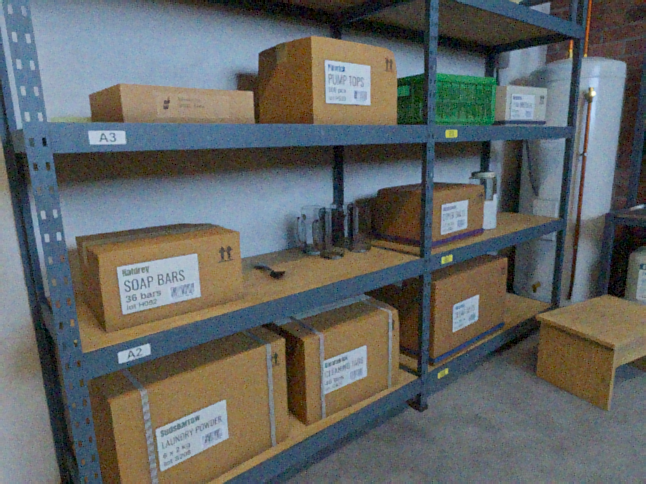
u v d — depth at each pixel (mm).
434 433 1443
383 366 1442
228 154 1436
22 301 1134
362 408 1369
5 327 1119
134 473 950
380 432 1455
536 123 1900
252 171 1501
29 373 1168
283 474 1281
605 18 2383
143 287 943
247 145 974
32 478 1211
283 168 1579
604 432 1426
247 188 1499
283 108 1232
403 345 1696
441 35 1964
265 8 1413
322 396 1303
